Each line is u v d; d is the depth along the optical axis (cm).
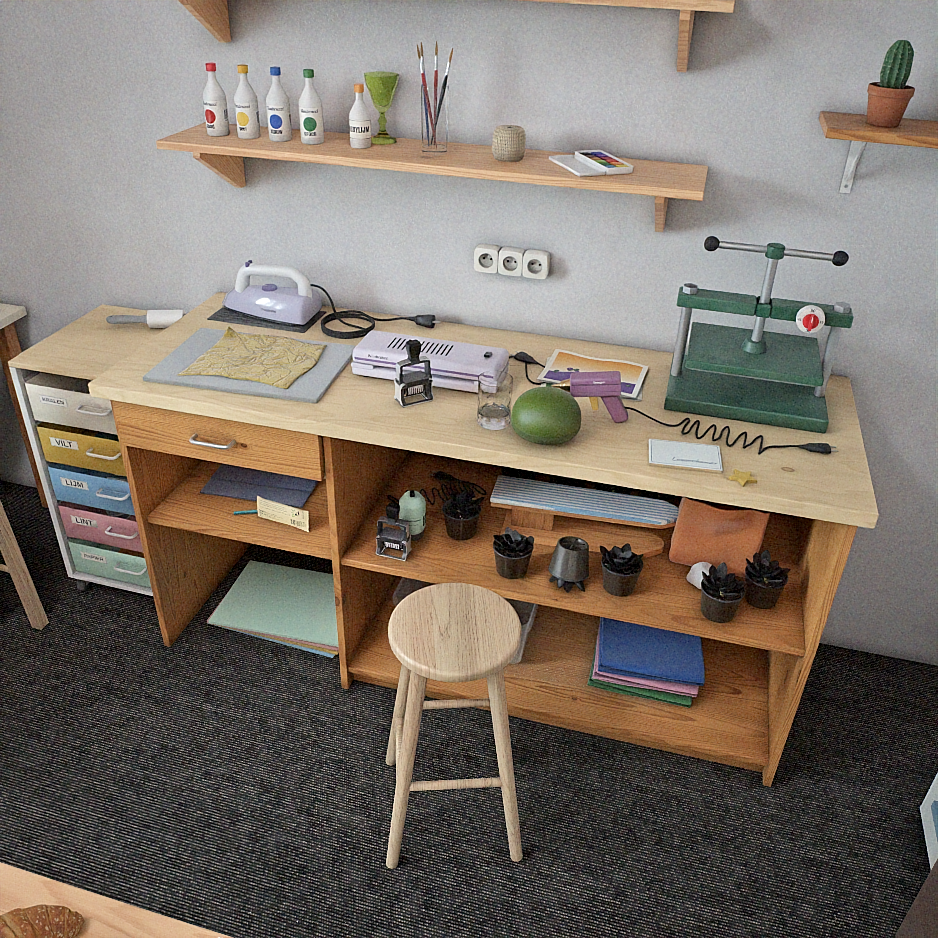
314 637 254.6
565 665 241.6
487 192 219.2
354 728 231.2
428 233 229.0
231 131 219.6
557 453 183.7
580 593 209.8
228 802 210.9
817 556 200.1
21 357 232.6
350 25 207.0
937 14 174.6
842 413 201.8
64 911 96.8
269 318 235.6
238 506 236.5
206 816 207.4
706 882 196.2
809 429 193.7
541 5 193.8
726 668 242.0
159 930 98.0
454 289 235.3
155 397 201.4
